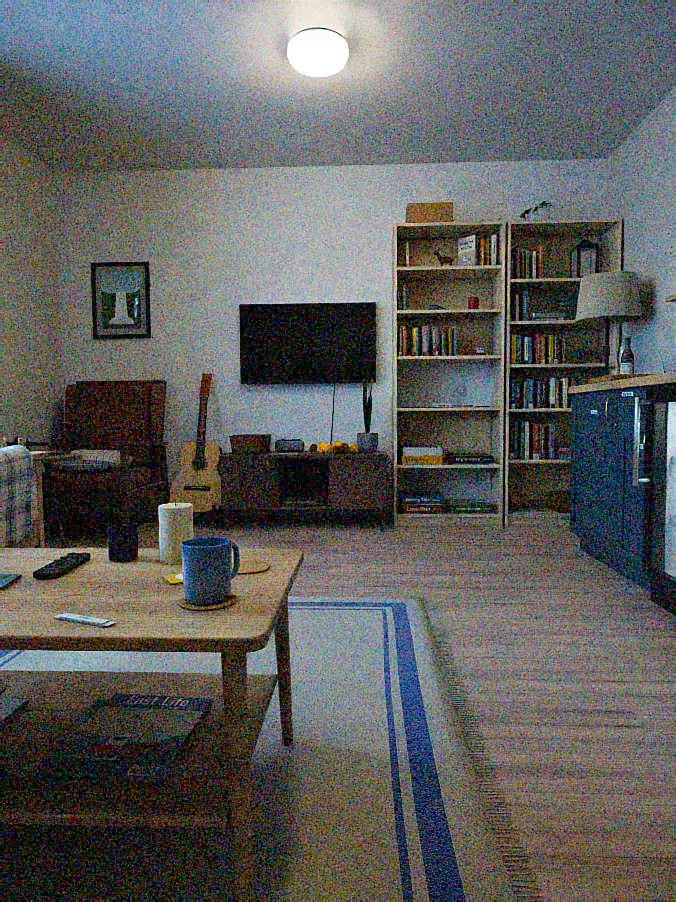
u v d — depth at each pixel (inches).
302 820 43.81
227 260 169.32
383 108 135.53
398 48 113.40
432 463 158.25
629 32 109.10
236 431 172.17
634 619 86.82
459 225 154.29
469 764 50.86
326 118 139.91
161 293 170.76
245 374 168.27
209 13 103.21
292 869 39.08
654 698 62.70
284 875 38.57
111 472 145.09
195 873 38.80
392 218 166.49
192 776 38.76
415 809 44.96
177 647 32.85
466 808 45.10
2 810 35.53
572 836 42.29
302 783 48.23
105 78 122.80
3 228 145.80
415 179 165.55
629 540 102.52
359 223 166.99
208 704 47.75
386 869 39.02
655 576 87.33
